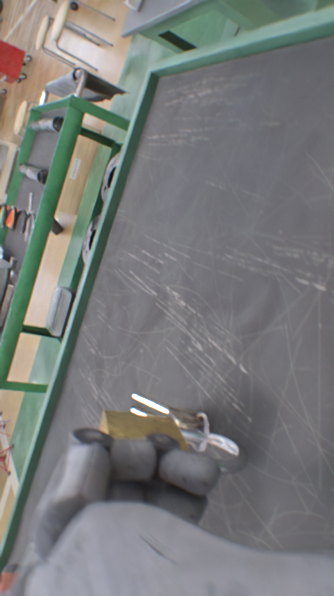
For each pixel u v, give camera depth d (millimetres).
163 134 362
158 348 304
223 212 272
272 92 254
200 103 321
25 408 3732
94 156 3508
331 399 183
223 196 275
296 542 183
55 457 421
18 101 7417
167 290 309
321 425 184
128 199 395
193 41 2466
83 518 87
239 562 74
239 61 289
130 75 3192
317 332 195
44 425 449
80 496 97
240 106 278
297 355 202
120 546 79
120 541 80
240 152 269
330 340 189
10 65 6944
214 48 300
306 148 223
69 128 1117
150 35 1587
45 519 89
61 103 1228
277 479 198
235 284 249
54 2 4931
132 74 3163
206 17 2394
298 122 231
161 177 350
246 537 206
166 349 295
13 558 466
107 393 355
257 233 242
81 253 1769
